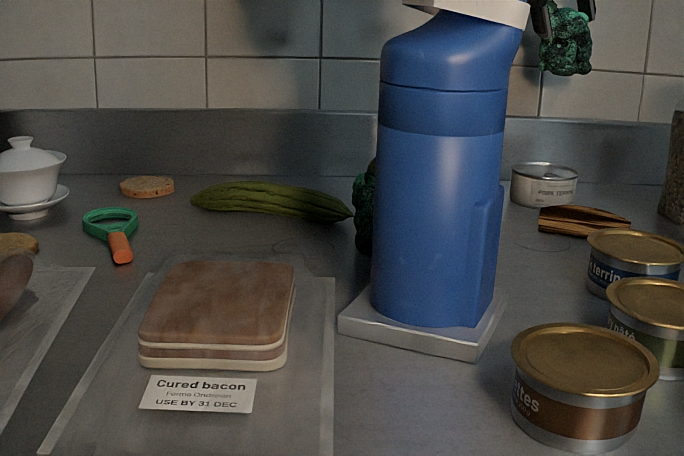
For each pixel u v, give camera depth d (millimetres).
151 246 706
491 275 546
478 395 465
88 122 933
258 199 784
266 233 752
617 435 401
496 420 437
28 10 897
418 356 513
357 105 965
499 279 652
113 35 916
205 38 927
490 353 519
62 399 441
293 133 952
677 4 930
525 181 860
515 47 466
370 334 529
